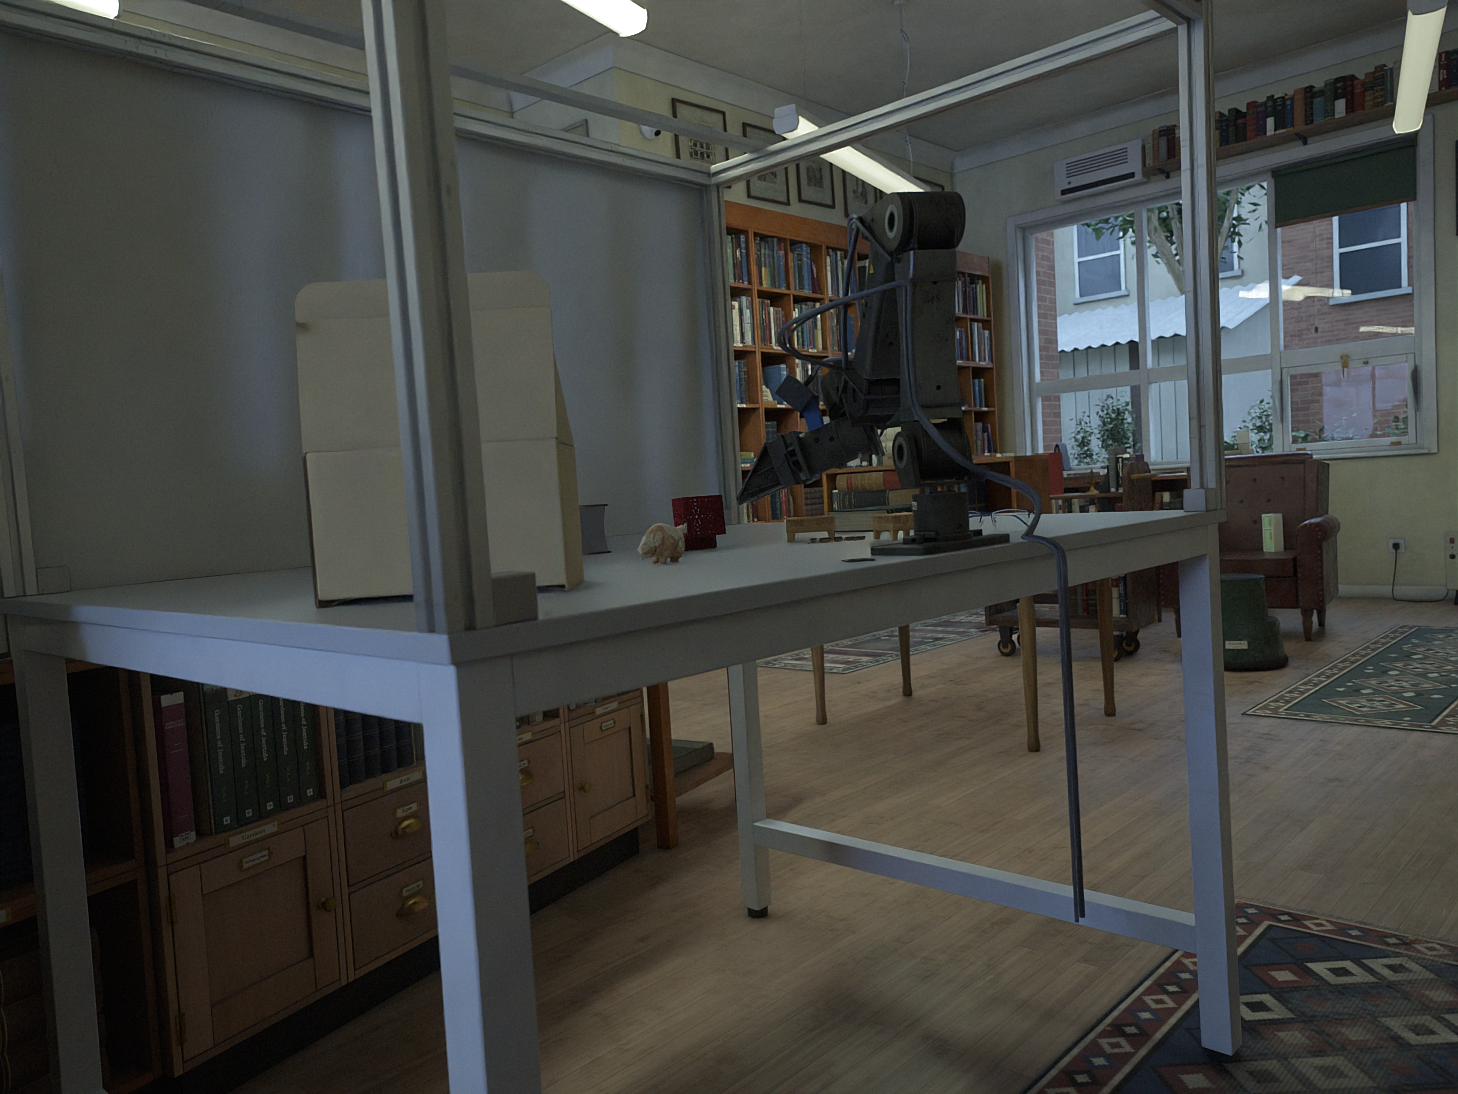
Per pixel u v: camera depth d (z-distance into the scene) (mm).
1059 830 3031
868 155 5414
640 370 2381
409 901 2271
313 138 1854
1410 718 4024
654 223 2409
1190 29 1753
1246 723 4105
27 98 1558
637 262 2375
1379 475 7170
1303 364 7510
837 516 1847
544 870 2658
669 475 2430
